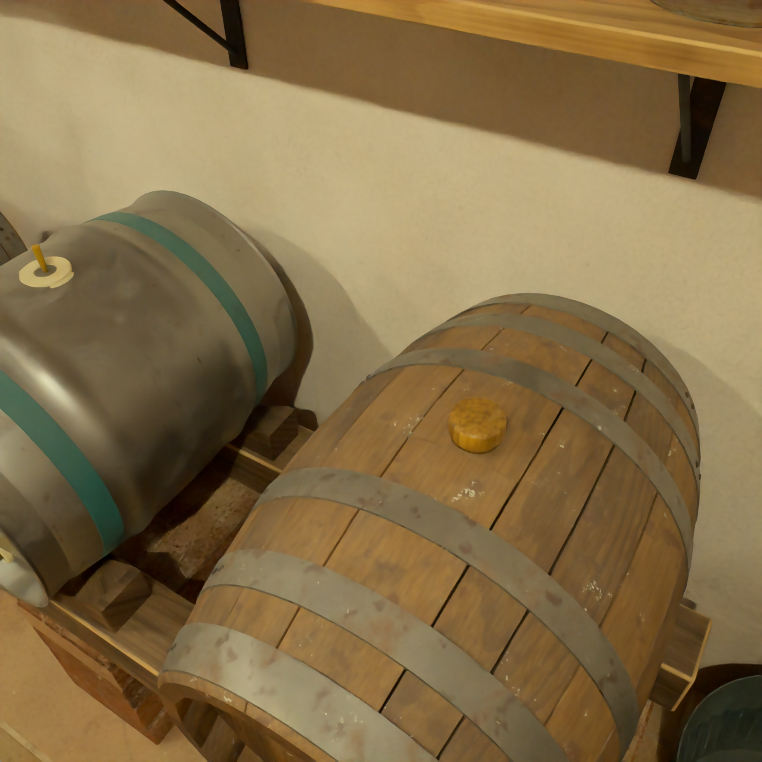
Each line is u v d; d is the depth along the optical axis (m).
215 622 0.587
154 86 1.076
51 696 1.298
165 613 0.975
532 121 0.792
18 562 0.999
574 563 0.583
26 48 1.182
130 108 1.136
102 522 0.861
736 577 1.055
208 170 1.127
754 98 0.663
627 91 0.719
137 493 0.882
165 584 1.118
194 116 1.070
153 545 1.169
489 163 0.853
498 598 0.549
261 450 1.157
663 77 0.694
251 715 0.515
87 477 0.823
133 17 1.014
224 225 1.021
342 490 0.615
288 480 0.676
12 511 0.772
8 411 0.779
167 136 1.129
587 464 0.637
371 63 0.855
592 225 0.831
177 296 0.920
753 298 0.781
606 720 0.575
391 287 1.069
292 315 1.080
